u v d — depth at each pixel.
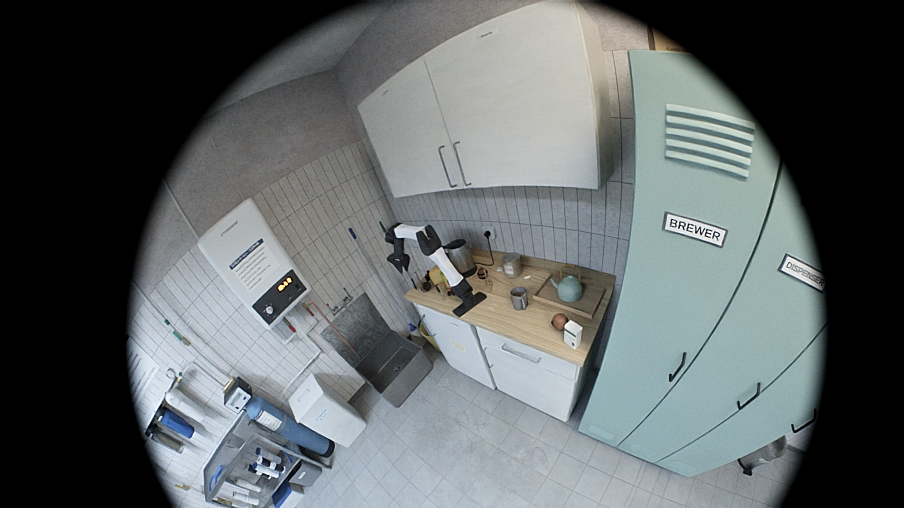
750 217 0.209
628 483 1.114
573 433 1.463
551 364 1.049
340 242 1.558
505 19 0.270
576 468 1.296
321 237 1.421
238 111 0.542
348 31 0.487
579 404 1.592
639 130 0.259
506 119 0.552
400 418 1.882
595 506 1.091
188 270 0.702
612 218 0.866
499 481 1.372
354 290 1.801
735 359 0.393
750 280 0.273
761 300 0.270
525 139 0.578
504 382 1.566
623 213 0.815
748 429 0.447
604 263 1.059
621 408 0.905
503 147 0.640
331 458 1.721
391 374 2.179
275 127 0.798
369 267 1.844
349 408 1.821
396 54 0.657
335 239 1.516
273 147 0.862
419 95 0.598
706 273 0.349
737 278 0.296
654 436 0.876
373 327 2.067
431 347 2.359
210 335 0.922
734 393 0.441
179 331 0.720
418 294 1.462
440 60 0.450
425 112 0.655
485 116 0.575
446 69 0.474
